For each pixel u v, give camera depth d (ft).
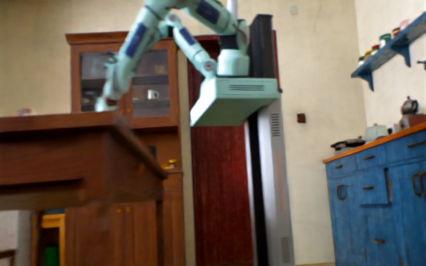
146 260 9.549
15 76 11.505
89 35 10.665
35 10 11.800
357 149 8.921
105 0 11.887
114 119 2.478
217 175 11.743
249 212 11.609
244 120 6.435
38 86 11.476
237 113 5.842
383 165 7.876
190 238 10.964
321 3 12.016
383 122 10.601
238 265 11.392
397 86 9.840
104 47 10.767
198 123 6.320
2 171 2.570
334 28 11.917
